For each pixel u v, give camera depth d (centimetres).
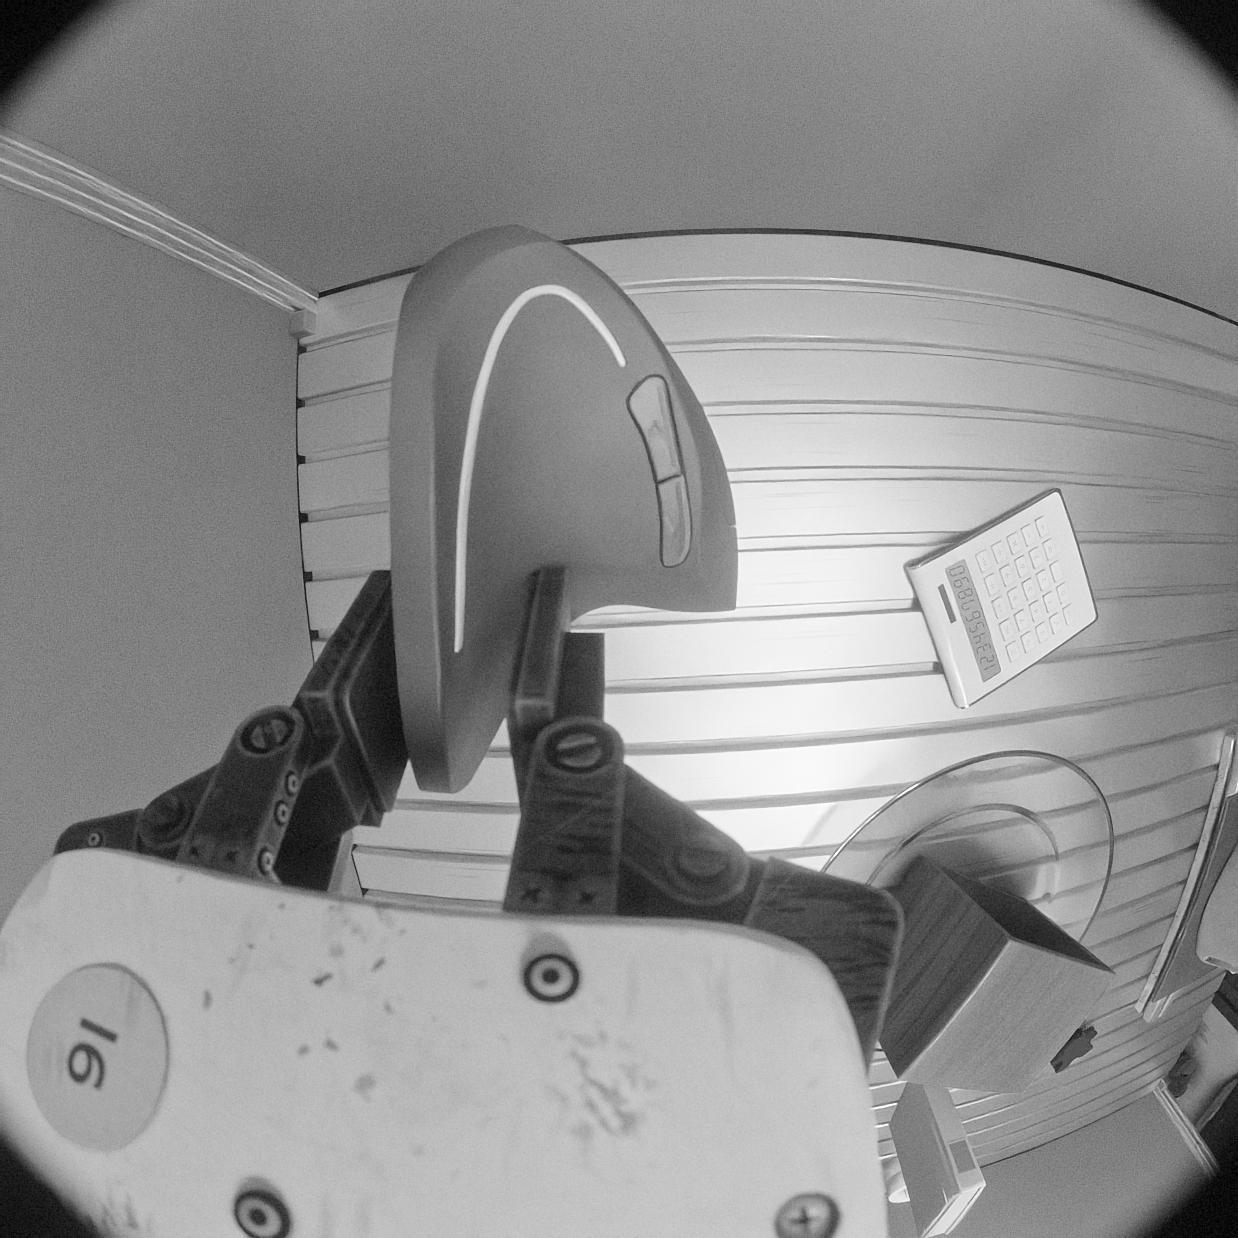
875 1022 5.2
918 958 36.1
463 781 12.5
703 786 45.0
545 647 9.2
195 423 31.3
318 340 42.8
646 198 34.2
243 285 33.3
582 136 26.4
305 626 45.4
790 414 40.6
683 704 44.2
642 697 44.4
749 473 42.7
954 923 34.7
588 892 6.0
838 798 44.6
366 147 23.9
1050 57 13.3
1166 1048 46.1
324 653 8.9
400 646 9.2
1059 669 41.2
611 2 15.4
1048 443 38.8
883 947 6.0
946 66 17.0
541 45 18.1
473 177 29.5
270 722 8.2
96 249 19.3
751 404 41.6
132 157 16.5
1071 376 37.7
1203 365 35.3
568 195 33.2
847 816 44.4
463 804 48.2
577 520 11.4
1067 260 35.1
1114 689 40.9
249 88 15.8
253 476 38.3
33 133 9.9
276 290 35.9
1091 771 42.1
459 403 9.1
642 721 44.6
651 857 7.0
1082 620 39.7
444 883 48.2
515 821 46.7
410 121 22.5
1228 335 34.0
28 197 12.8
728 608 14.2
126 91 11.6
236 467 36.2
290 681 42.8
